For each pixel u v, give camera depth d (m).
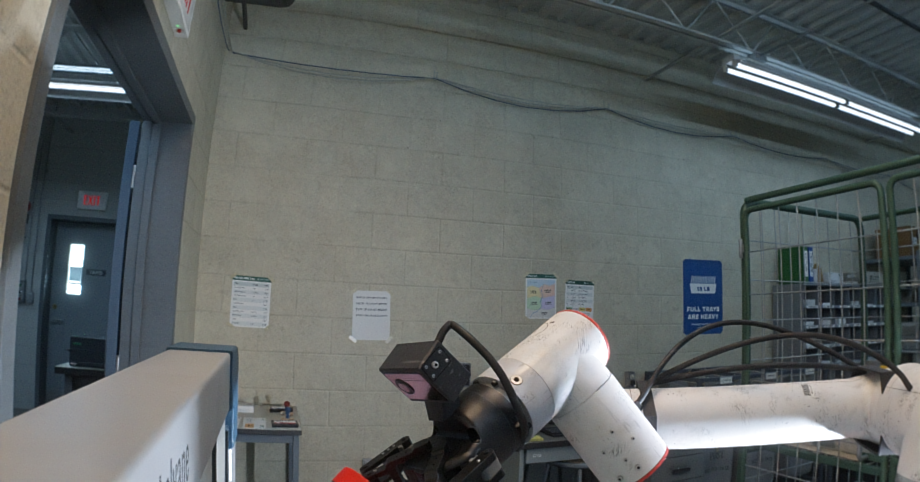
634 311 3.701
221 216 2.961
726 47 3.273
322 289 3.085
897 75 3.965
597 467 0.531
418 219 3.313
